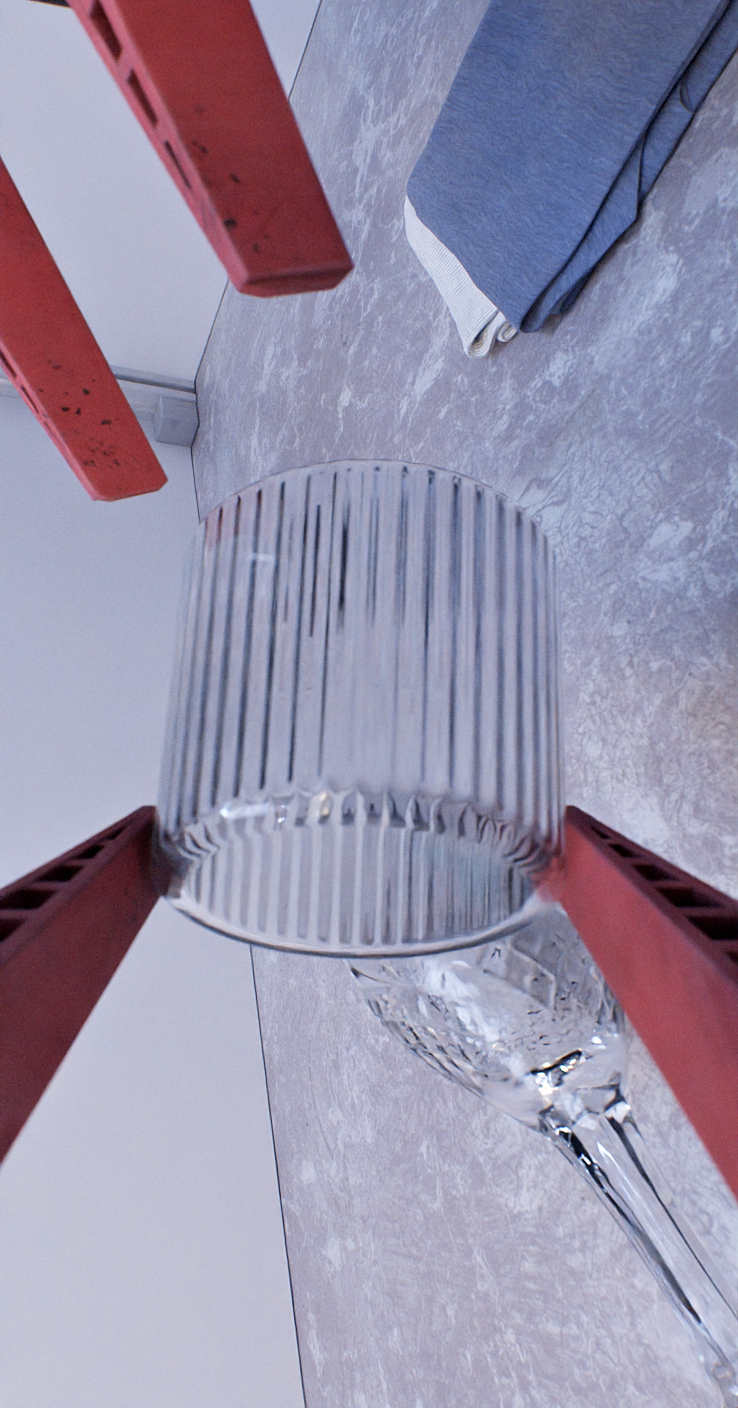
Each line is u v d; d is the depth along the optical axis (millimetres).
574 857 141
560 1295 293
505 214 339
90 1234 484
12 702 667
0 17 625
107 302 836
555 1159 301
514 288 332
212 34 120
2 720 655
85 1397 442
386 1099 414
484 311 363
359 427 510
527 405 353
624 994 115
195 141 118
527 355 356
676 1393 246
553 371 339
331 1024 478
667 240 287
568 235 314
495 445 373
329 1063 479
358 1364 421
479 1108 344
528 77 335
